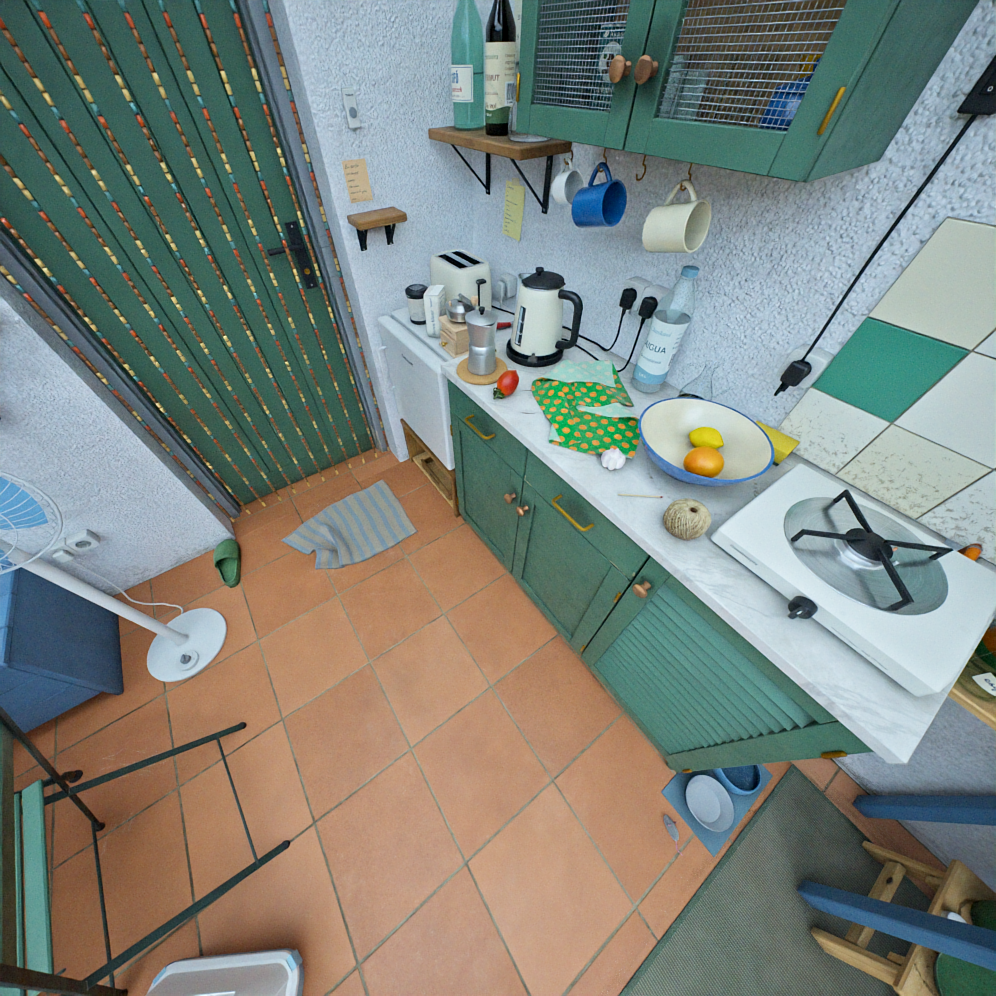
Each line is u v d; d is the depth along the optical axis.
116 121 0.951
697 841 1.077
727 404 0.960
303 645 1.450
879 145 0.556
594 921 0.983
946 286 0.585
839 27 0.420
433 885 1.030
